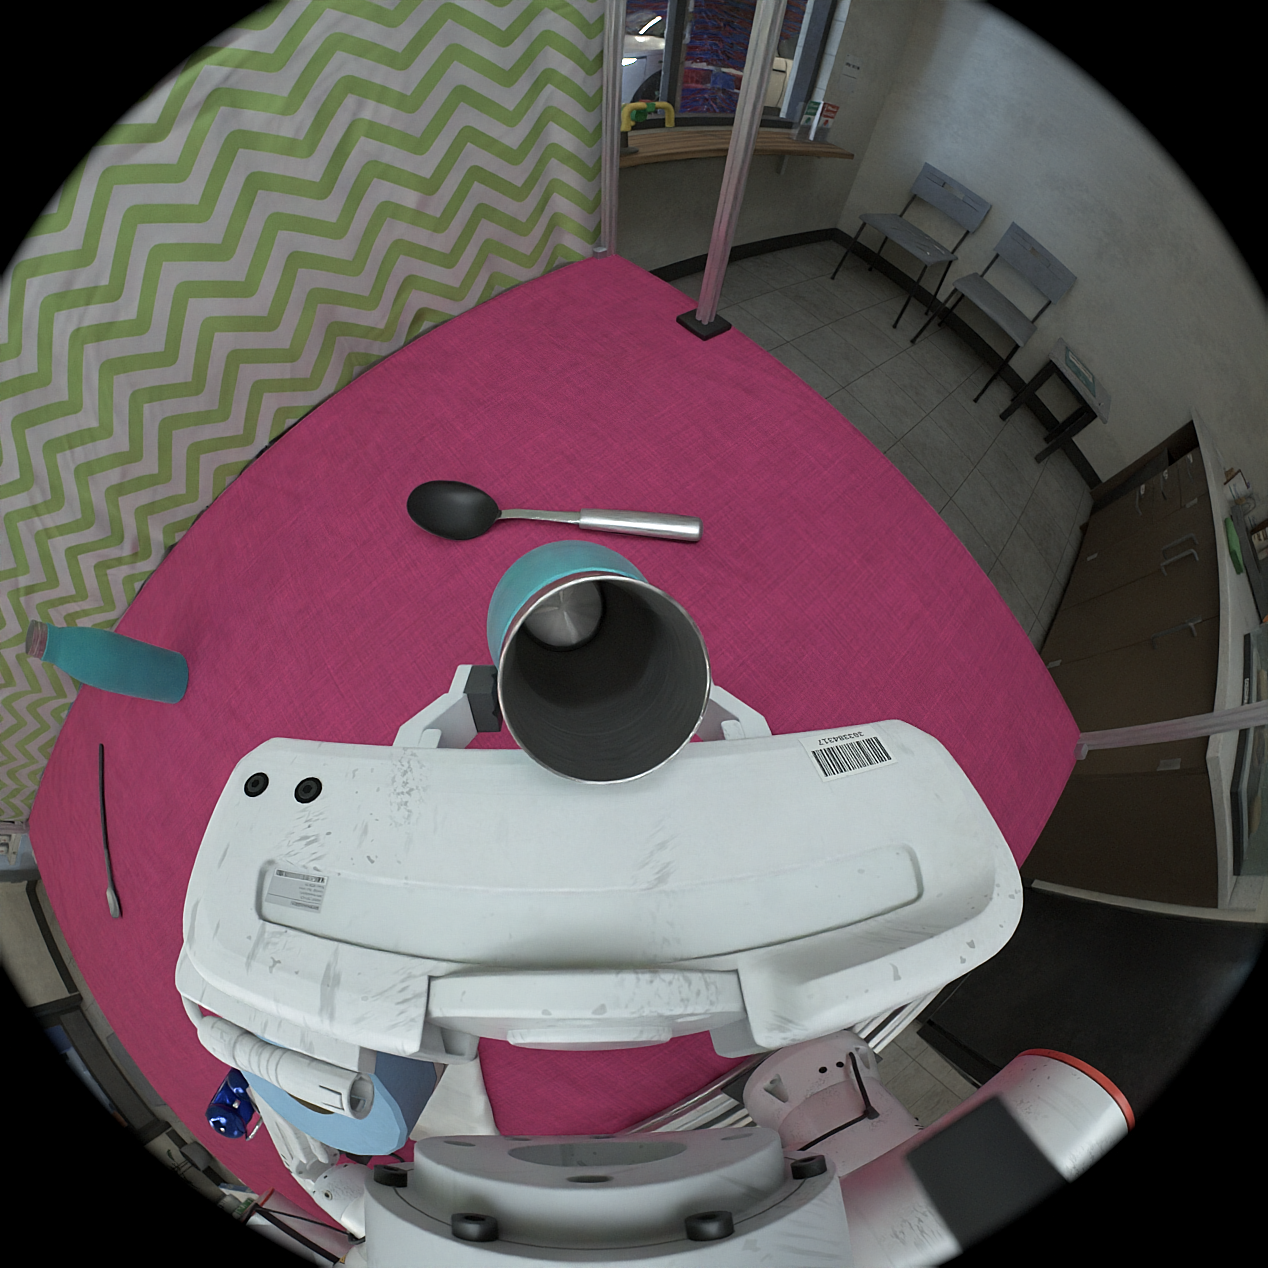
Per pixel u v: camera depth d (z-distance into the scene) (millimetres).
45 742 296
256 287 292
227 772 366
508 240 487
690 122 885
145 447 303
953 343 1670
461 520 451
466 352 526
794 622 442
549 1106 286
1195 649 425
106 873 284
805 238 1760
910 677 431
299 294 342
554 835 82
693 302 571
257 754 90
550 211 483
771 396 522
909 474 1381
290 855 68
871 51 532
